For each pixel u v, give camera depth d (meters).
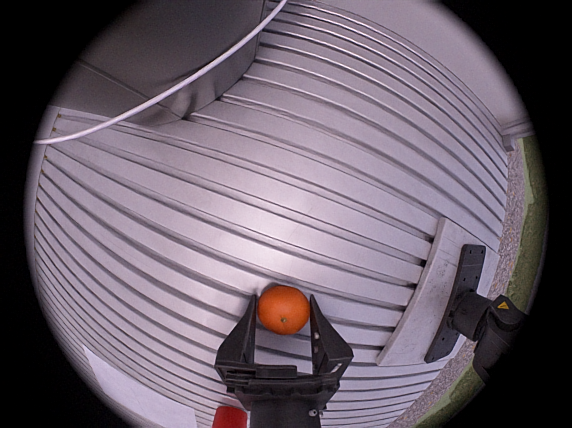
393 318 0.213
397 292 0.211
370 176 0.208
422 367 0.222
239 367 0.111
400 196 0.220
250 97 0.196
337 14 0.196
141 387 0.200
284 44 0.195
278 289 0.182
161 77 0.101
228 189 0.210
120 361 0.198
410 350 0.202
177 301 0.200
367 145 0.206
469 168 0.217
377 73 0.202
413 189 0.208
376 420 0.229
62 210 0.191
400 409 0.233
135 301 0.197
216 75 0.148
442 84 0.211
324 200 0.203
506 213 1.017
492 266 0.208
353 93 0.210
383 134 0.204
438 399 1.083
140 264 0.196
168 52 0.080
